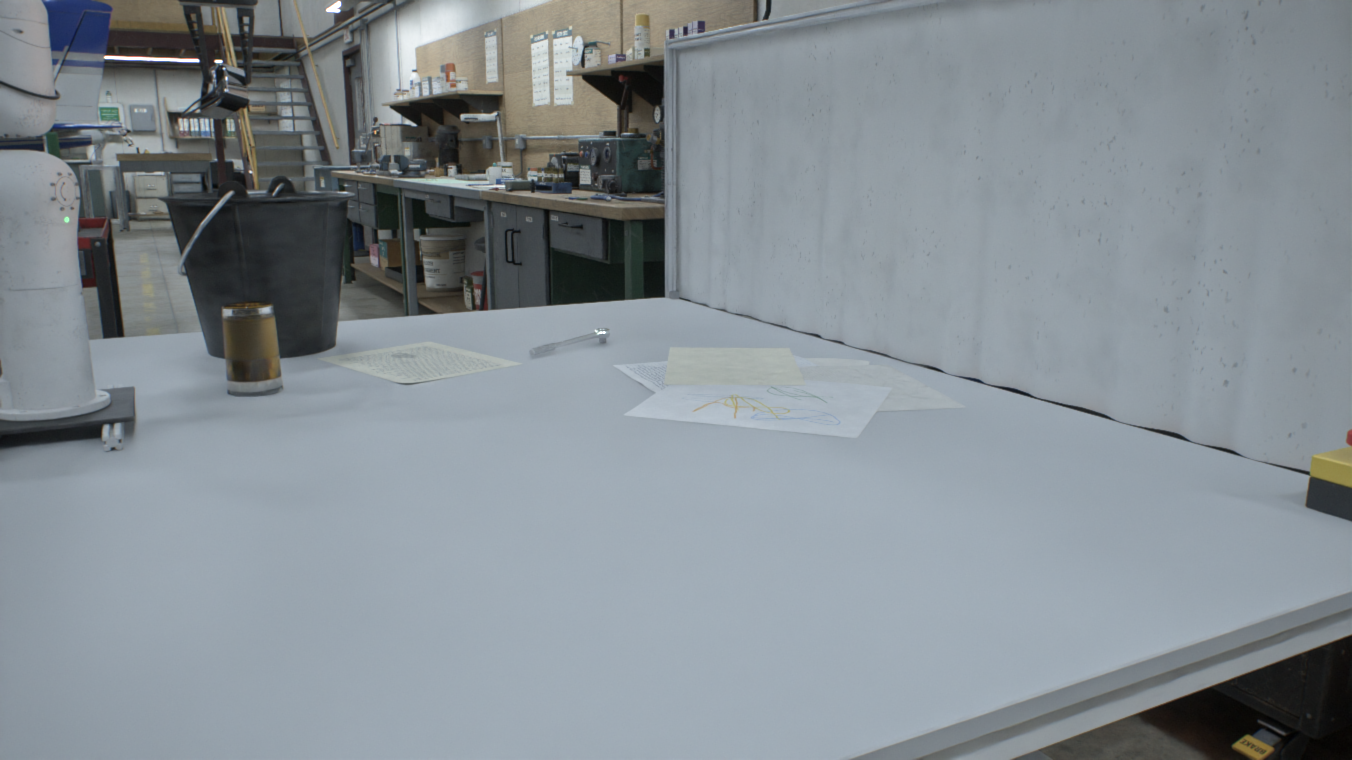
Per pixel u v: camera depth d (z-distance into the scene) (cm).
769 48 195.4
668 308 222.8
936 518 96.9
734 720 62.7
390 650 71.4
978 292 153.2
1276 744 174.6
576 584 82.2
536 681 67.3
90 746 60.0
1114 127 128.9
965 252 153.2
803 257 191.7
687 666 69.3
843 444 121.0
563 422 130.6
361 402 140.7
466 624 75.3
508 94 650.1
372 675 68.0
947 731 62.5
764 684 67.0
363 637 73.3
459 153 760.5
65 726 62.0
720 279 221.1
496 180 527.3
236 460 114.6
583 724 62.3
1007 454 117.1
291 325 168.8
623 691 66.1
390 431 126.4
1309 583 82.6
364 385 150.7
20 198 116.4
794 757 58.9
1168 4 120.0
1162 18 120.9
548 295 420.5
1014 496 103.1
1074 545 90.4
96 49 991.5
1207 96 117.6
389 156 649.4
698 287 230.4
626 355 172.6
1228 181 115.1
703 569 85.2
